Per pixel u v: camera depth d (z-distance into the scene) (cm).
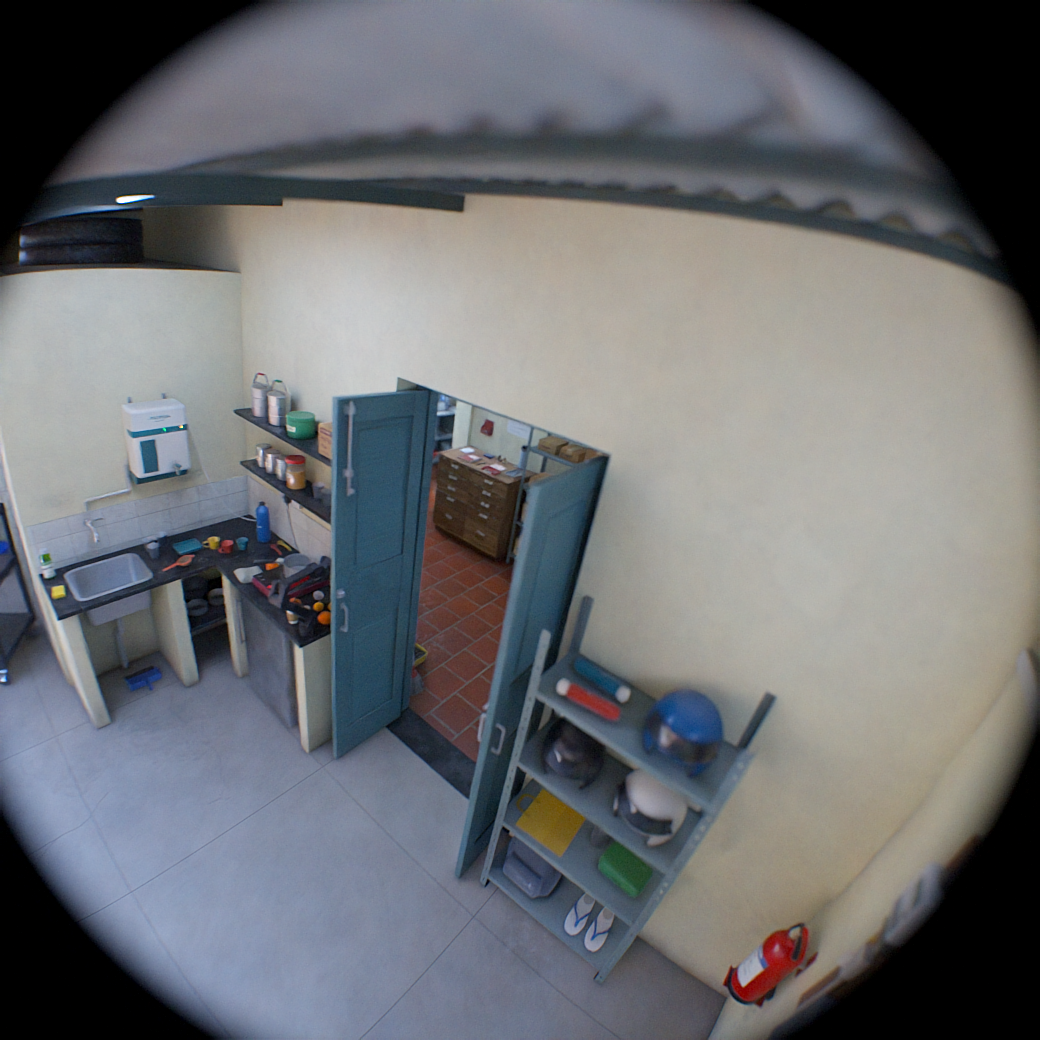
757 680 159.9
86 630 291.1
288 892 219.8
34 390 224.4
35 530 247.5
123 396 263.0
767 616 152.8
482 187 163.2
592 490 184.6
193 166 134.8
